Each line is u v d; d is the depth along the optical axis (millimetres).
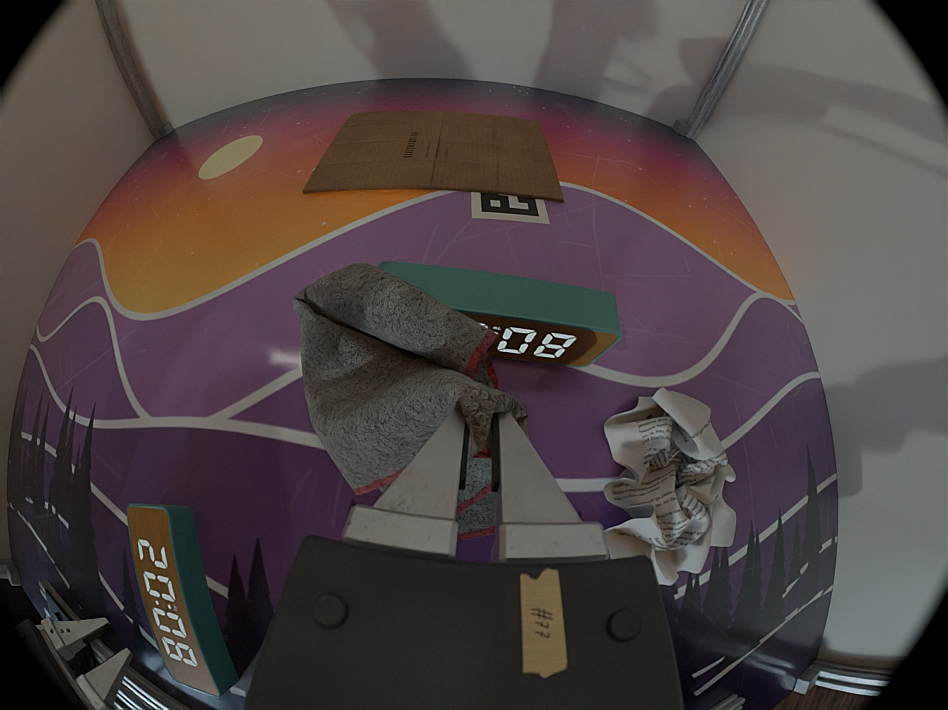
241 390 198
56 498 104
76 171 196
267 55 343
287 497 173
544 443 204
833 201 197
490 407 100
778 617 129
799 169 244
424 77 455
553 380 223
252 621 128
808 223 255
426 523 66
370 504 178
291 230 265
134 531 112
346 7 293
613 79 423
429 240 268
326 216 275
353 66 414
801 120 202
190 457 171
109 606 82
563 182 325
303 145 334
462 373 151
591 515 184
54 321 189
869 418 157
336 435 148
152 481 155
